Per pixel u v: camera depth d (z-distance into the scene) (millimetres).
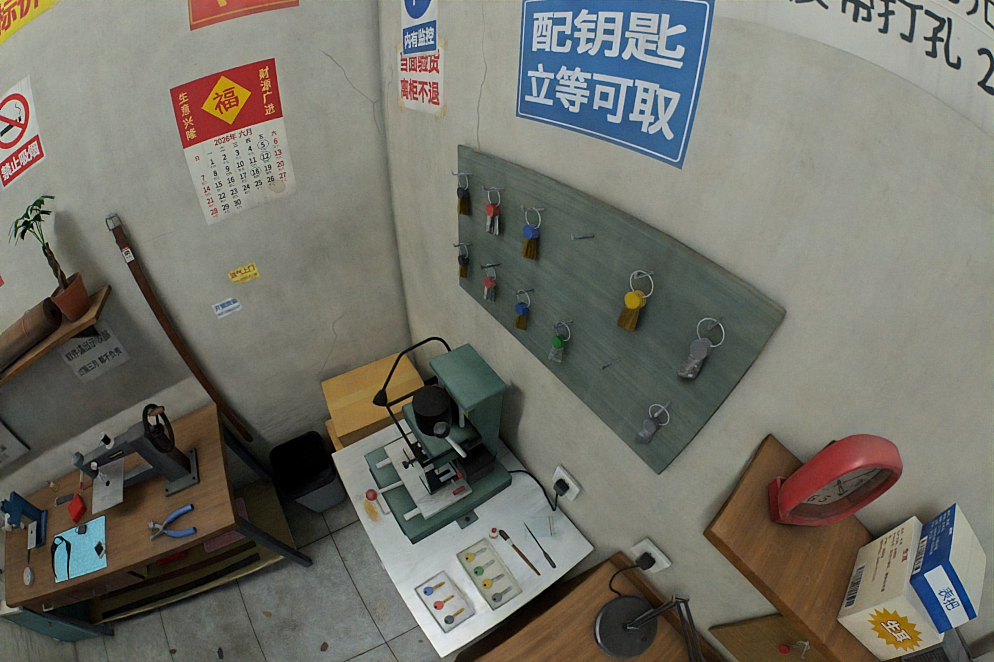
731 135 260
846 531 216
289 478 1436
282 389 1297
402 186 1006
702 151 295
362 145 950
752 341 313
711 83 248
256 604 1105
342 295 1236
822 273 232
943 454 125
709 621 505
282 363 1230
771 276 283
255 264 954
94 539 564
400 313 1463
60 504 584
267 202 871
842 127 161
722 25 202
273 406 1312
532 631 627
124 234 601
